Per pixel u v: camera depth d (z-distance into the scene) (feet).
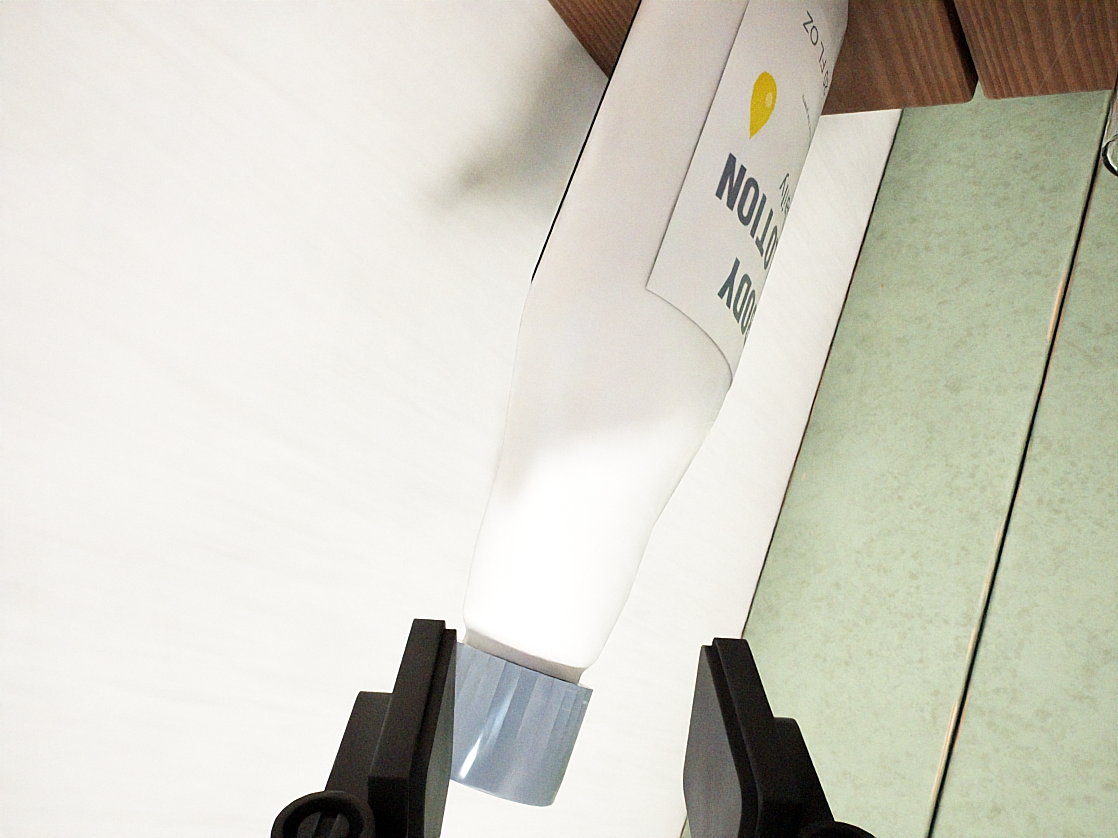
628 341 0.722
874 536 1.640
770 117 0.806
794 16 0.818
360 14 0.902
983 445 1.595
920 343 1.732
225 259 0.828
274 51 0.837
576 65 1.154
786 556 1.718
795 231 1.669
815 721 1.574
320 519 0.946
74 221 0.725
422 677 0.439
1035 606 1.456
